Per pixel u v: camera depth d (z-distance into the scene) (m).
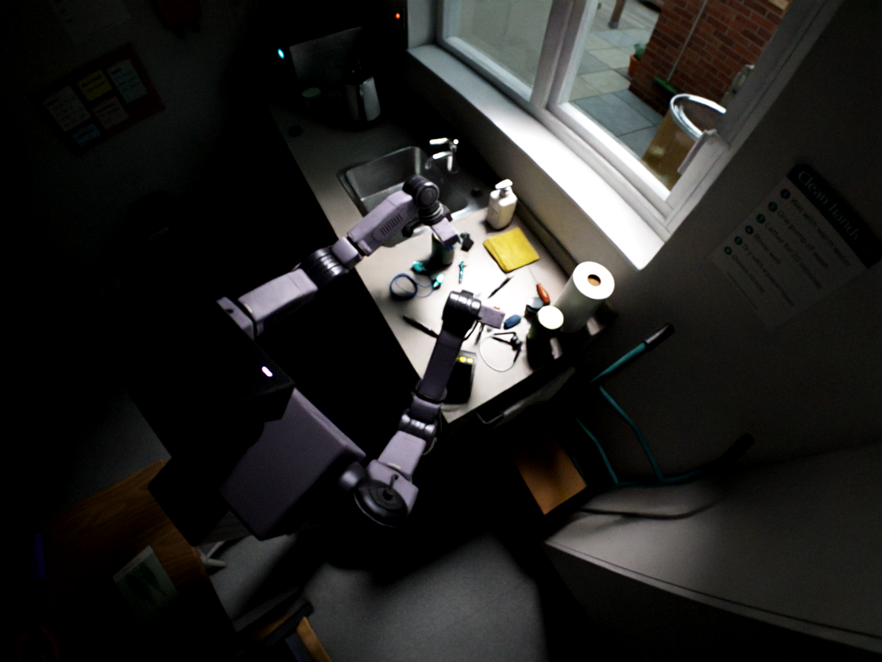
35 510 1.454
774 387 0.676
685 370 0.928
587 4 0.752
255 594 1.458
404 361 1.378
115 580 0.840
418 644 1.414
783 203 0.506
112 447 1.685
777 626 0.326
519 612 1.493
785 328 0.604
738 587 0.456
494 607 1.502
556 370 1.427
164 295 0.364
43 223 1.558
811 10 0.357
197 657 0.781
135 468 1.653
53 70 1.049
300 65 1.423
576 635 1.440
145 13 1.138
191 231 2.204
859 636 0.218
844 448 0.542
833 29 0.294
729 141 0.641
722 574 0.519
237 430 0.453
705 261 0.726
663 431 1.127
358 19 1.574
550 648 1.414
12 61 0.887
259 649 0.911
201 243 2.286
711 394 0.870
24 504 1.454
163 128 1.670
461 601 1.512
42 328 1.643
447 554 1.606
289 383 0.372
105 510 0.938
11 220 1.392
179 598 0.851
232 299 2.115
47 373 1.823
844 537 0.362
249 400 0.321
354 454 0.560
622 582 0.801
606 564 0.886
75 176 1.515
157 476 0.488
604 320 1.141
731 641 0.438
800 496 0.540
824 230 0.457
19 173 1.263
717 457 0.930
